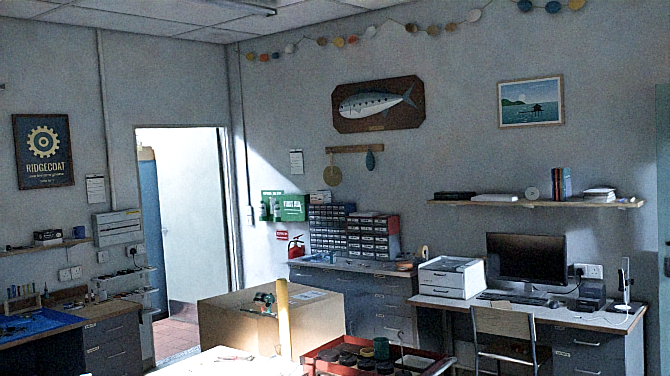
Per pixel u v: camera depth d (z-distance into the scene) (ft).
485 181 13.765
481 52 13.520
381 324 14.291
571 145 12.483
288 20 15.846
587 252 12.493
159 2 13.152
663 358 11.416
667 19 11.169
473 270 13.058
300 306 12.910
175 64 17.255
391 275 13.969
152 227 21.107
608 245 12.218
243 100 18.528
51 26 14.354
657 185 11.189
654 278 11.741
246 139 18.615
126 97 15.975
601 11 11.868
